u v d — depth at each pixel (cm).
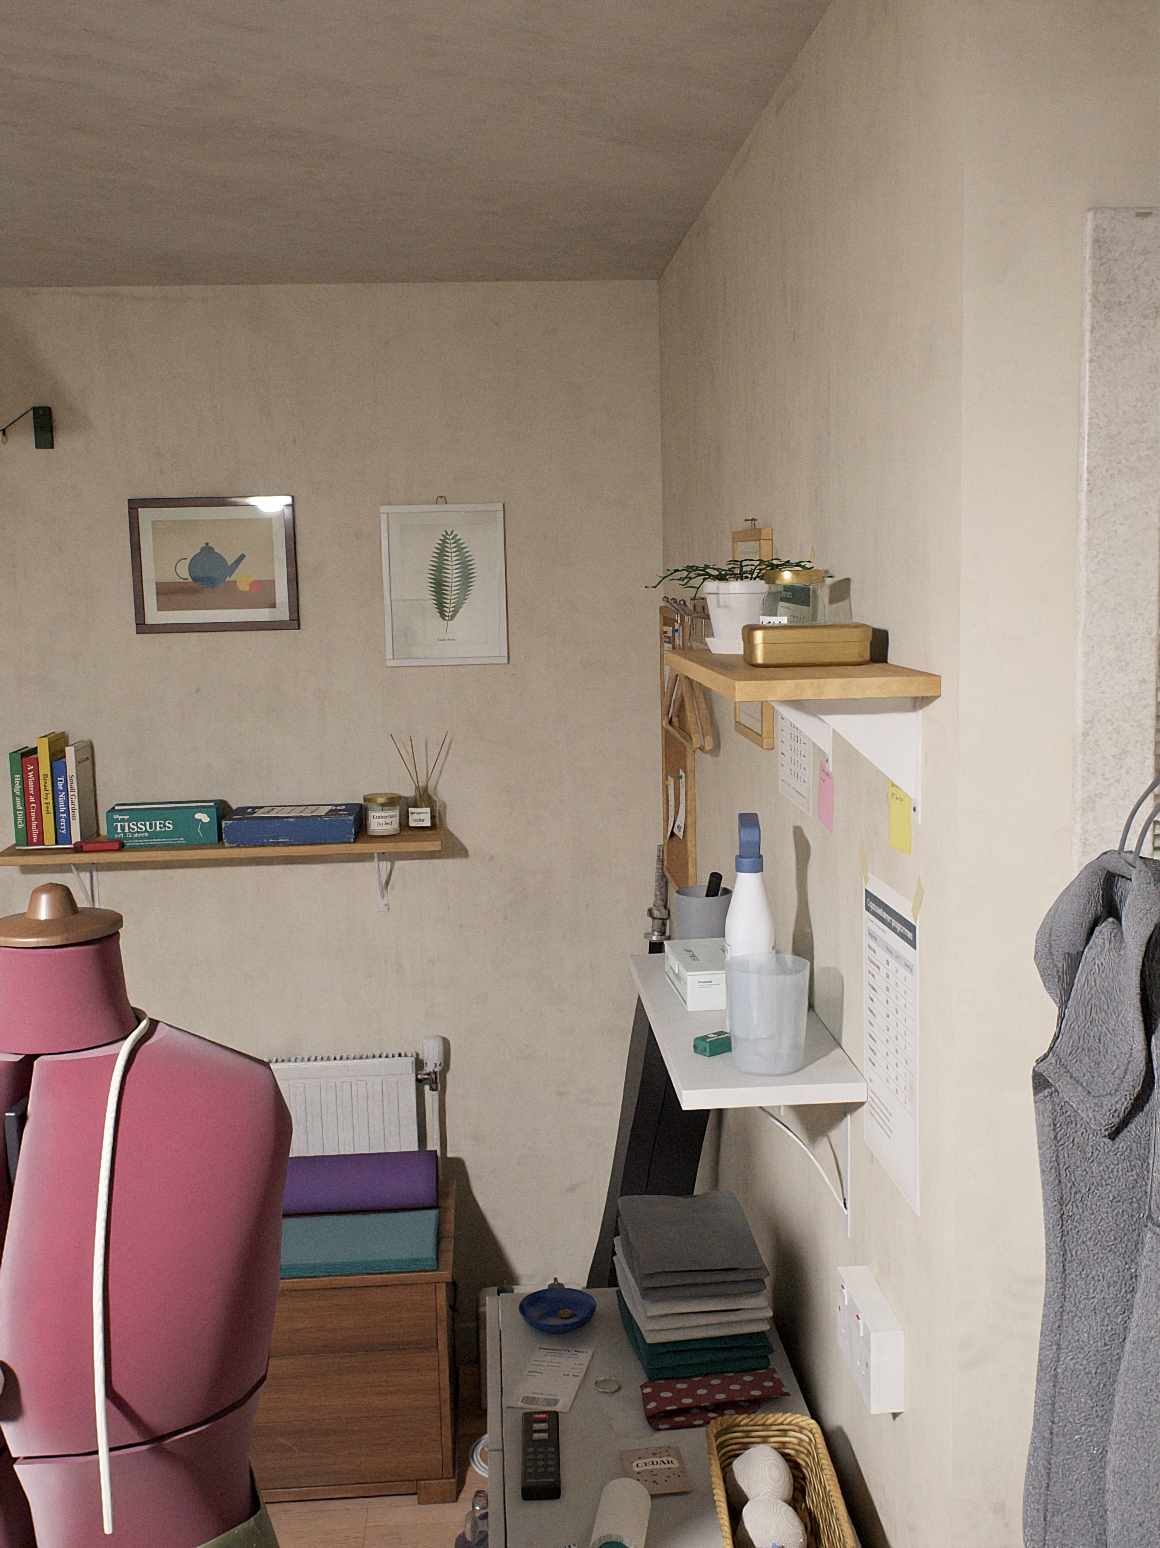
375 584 329.3
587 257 299.4
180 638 328.0
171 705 329.8
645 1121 264.8
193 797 332.7
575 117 205.4
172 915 335.9
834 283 168.1
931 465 134.5
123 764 330.8
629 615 333.9
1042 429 126.3
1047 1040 133.4
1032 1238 135.8
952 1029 133.8
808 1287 200.6
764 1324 201.7
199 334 319.9
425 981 341.7
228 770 332.5
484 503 327.0
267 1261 105.1
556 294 323.7
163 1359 98.4
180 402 321.5
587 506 330.1
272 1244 105.7
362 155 221.7
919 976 143.6
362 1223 310.7
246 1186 102.8
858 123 155.6
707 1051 173.6
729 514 243.1
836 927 177.4
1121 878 116.3
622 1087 348.1
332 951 339.4
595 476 329.4
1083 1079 113.7
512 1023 344.4
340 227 267.9
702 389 267.3
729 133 214.8
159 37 170.9
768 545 208.0
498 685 334.0
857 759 164.8
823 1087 164.2
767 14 168.3
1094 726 128.4
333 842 315.7
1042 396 125.9
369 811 320.4
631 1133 265.6
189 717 330.4
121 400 320.6
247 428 323.1
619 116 205.4
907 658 144.1
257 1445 296.9
